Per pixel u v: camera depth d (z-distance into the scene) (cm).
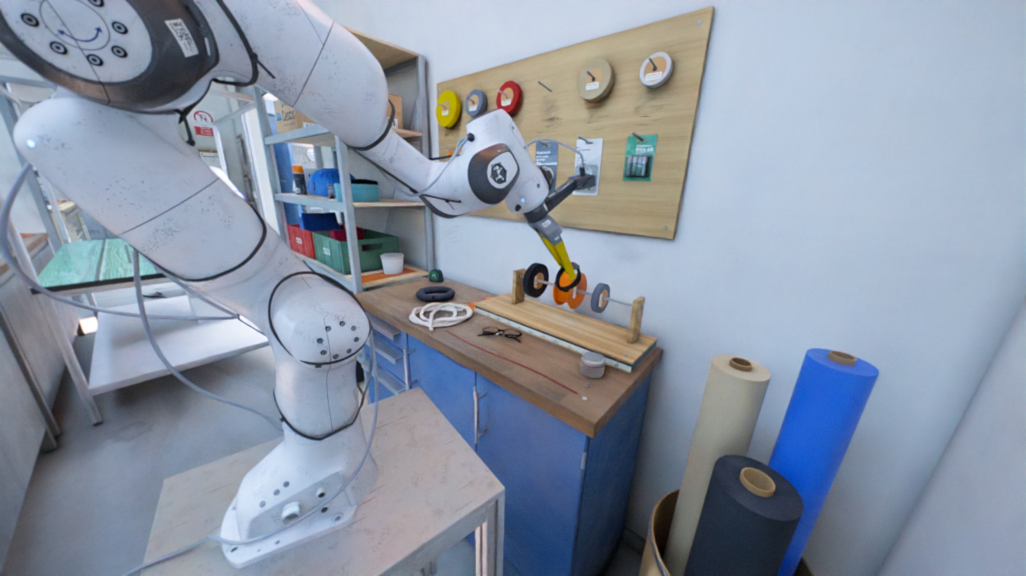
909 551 68.5
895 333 68.1
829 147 69.0
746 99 76.3
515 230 132.1
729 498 57.3
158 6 24.1
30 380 156.1
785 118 72.6
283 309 39.5
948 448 65.6
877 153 64.7
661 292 98.7
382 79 39.2
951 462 63.6
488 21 119.8
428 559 50.3
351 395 51.4
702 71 79.8
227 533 47.8
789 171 74.0
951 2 55.4
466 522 53.9
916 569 64.6
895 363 69.0
